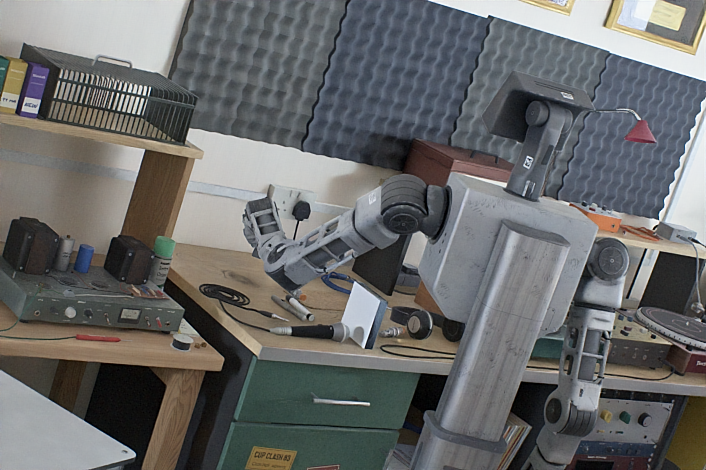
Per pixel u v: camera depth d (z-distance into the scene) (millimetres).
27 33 3361
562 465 2953
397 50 3939
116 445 2296
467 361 2722
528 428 3847
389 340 3514
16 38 3350
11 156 3434
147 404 3541
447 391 2767
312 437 3354
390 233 2852
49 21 3380
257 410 3232
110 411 3692
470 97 4149
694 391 4076
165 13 3539
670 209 4819
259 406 3231
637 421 4061
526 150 2835
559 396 2913
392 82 3973
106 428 3697
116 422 3658
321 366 3290
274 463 3318
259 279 3678
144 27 3521
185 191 3414
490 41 4127
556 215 2773
